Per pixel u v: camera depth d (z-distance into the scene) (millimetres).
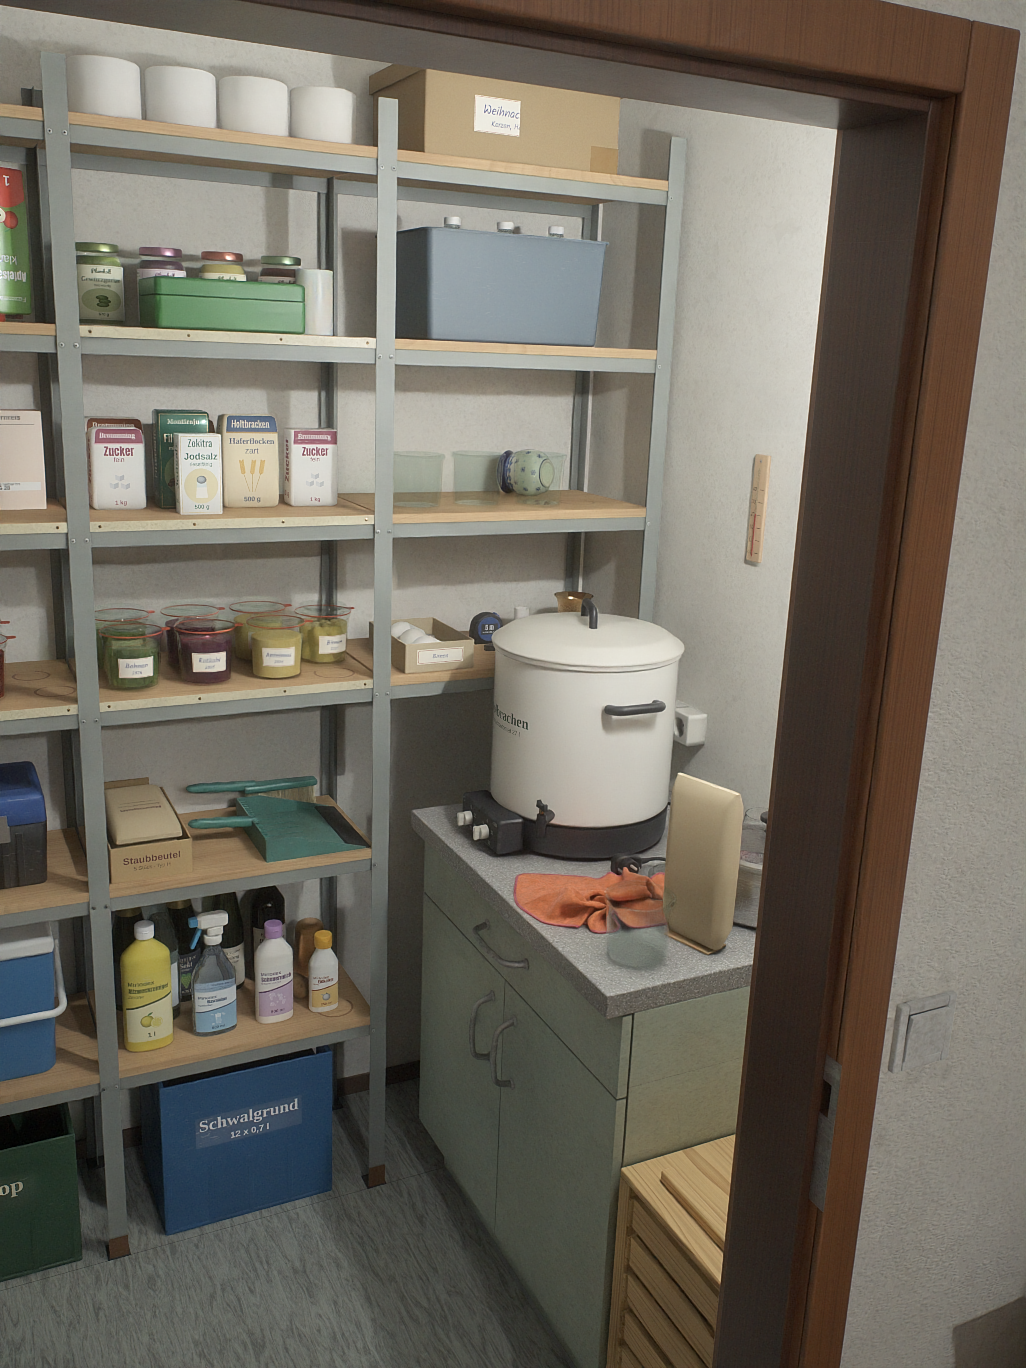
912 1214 1405
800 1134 1312
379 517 2276
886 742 1169
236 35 868
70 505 2029
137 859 2260
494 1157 2291
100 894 2223
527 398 2728
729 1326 1469
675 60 920
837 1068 1266
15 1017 2234
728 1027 1905
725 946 1939
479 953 2276
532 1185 2145
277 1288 2367
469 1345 2251
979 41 1009
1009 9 1033
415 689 2406
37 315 2234
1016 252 1105
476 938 2170
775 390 2208
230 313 2076
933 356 1073
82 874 2288
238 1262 2430
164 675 2321
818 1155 1306
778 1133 1347
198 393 2410
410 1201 2623
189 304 2043
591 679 2138
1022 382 1149
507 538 2795
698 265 2388
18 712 2079
